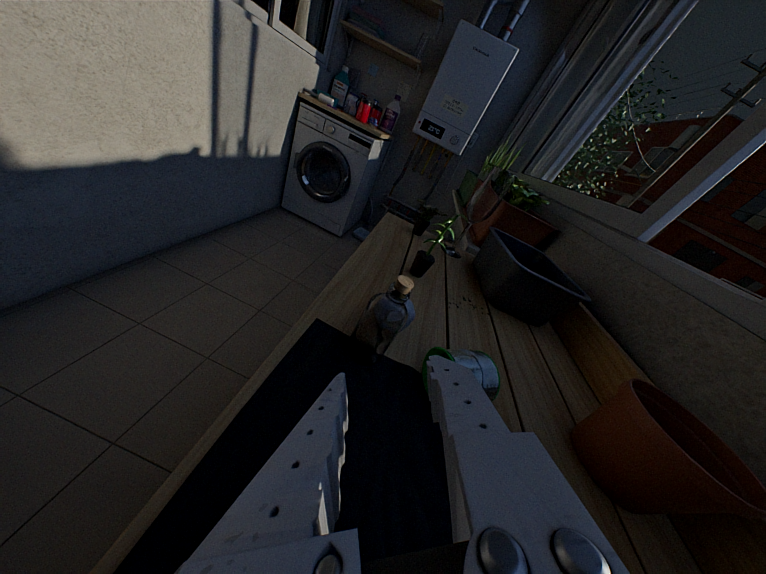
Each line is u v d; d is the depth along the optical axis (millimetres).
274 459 58
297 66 1463
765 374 242
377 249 436
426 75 1846
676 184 441
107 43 696
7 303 763
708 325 298
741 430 240
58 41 615
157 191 1039
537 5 1537
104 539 521
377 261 401
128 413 691
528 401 284
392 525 147
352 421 185
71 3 605
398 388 223
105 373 739
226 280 1208
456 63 1571
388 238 497
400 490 162
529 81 1723
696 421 232
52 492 540
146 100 849
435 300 378
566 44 1491
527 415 265
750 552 188
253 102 1287
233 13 977
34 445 580
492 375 222
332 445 61
